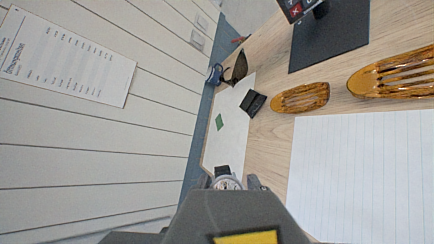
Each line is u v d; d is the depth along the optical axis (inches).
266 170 10.25
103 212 15.48
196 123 23.16
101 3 15.15
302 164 7.99
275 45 12.75
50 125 12.86
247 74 16.09
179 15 21.18
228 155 15.60
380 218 5.03
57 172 13.18
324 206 6.59
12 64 11.30
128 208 17.06
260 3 41.77
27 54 11.78
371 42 6.47
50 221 12.94
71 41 13.48
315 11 8.62
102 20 15.23
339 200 6.16
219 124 19.74
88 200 14.65
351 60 7.03
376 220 5.10
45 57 12.43
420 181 4.48
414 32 5.35
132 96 17.21
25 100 11.93
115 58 15.78
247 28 37.68
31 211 12.21
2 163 11.22
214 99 24.36
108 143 15.69
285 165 8.95
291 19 8.45
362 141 5.94
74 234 13.99
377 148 5.50
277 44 12.53
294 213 7.74
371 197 5.34
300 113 8.87
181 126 21.63
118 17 16.17
